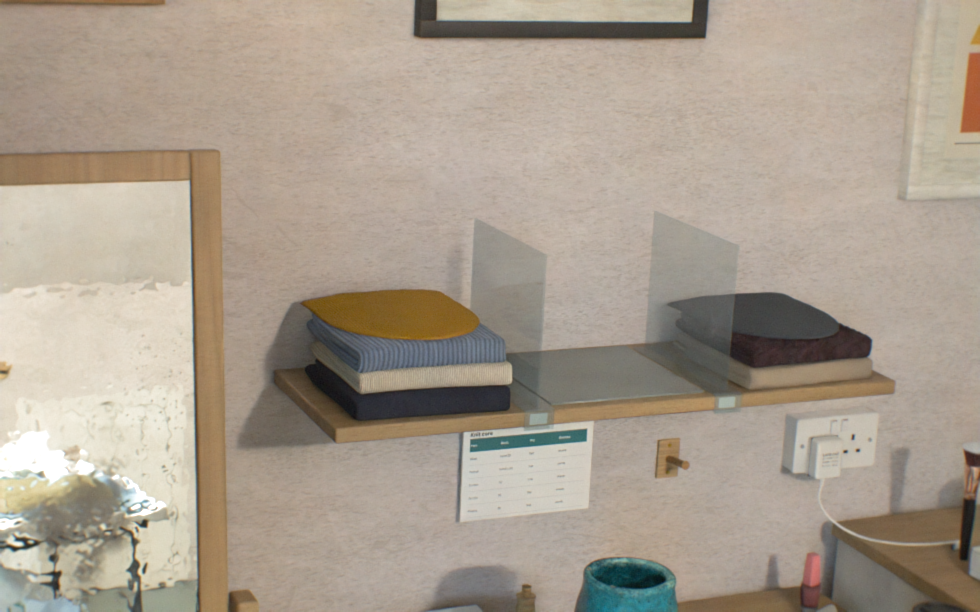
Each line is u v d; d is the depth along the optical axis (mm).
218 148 2293
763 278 2665
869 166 2690
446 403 2224
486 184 2452
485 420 2242
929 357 2822
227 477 2407
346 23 2319
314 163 2348
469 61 2399
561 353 2522
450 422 2223
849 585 2771
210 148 2289
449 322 2271
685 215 2586
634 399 2336
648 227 2567
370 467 2487
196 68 2257
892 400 2814
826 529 2824
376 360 2175
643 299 2593
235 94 2285
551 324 2544
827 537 2829
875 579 2707
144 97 2240
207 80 2266
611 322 2581
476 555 2587
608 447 2630
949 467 2892
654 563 2245
